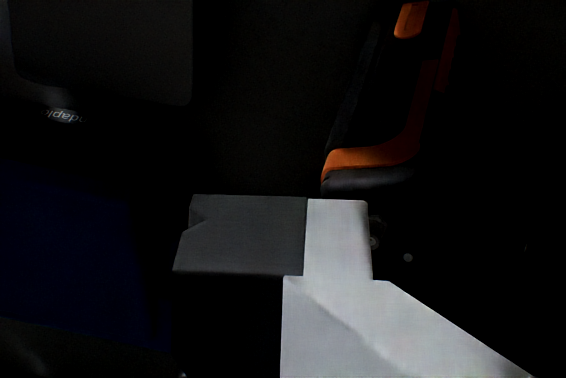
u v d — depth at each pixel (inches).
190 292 3.37
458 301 22.02
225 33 20.09
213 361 3.45
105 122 21.45
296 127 20.77
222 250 3.47
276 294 3.36
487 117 19.82
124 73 19.65
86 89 19.99
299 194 21.53
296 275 3.33
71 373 25.38
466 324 22.26
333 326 3.09
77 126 21.39
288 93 20.44
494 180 20.44
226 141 21.27
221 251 3.47
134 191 18.88
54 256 20.29
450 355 2.88
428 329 3.02
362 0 19.19
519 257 21.18
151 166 21.45
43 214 19.35
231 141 21.24
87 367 25.18
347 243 3.53
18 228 19.87
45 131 21.57
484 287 21.71
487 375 2.79
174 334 3.42
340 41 19.67
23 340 25.17
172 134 21.33
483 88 19.55
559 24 18.66
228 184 21.77
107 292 20.81
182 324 3.41
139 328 21.54
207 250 3.47
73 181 18.88
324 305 3.14
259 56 20.17
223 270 3.35
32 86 21.59
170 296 21.62
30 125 21.57
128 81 19.71
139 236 19.63
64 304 21.51
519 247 21.07
